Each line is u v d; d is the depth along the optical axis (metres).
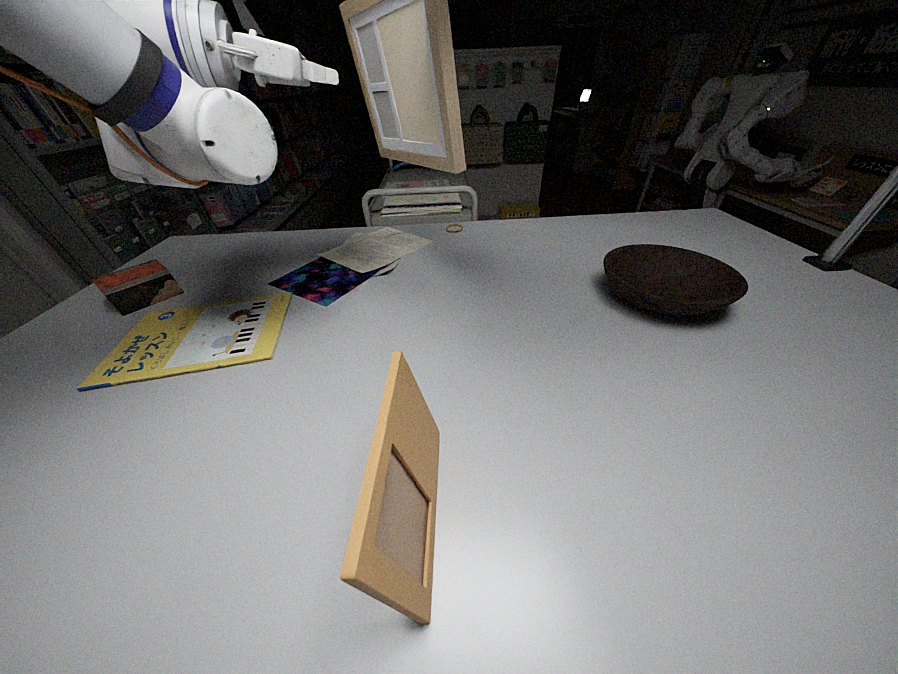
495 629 0.283
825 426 0.429
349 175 4.562
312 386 0.515
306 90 4.036
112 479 0.404
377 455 0.242
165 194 2.002
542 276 0.768
